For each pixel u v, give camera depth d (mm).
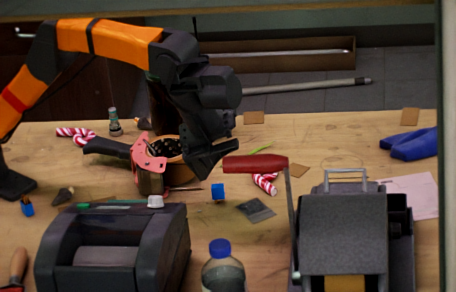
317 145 2633
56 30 2319
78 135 2726
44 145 2732
